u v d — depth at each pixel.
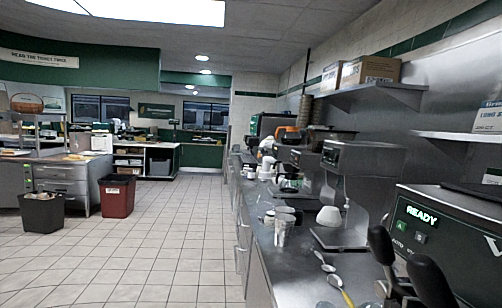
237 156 4.170
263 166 2.764
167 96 11.349
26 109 3.086
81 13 2.461
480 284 0.390
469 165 1.121
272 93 5.077
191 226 3.264
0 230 2.881
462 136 0.886
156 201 4.122
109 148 3.829
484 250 0.379
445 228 0.430
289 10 2.116
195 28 2.708
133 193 3.577
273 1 1.970
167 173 5.362
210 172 6.522
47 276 2.127
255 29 2.627
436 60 1.339
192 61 4.376
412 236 0.500
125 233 2.969
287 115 3.159
